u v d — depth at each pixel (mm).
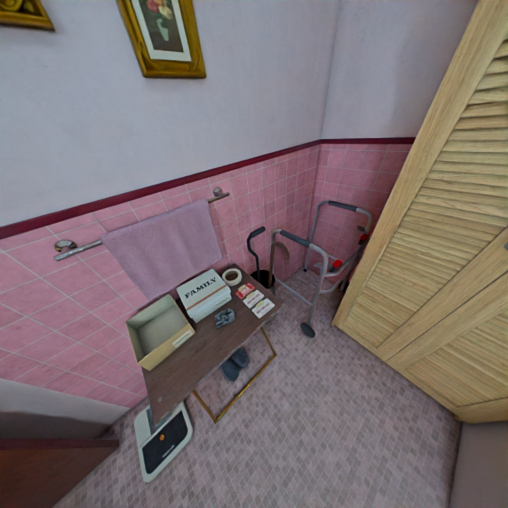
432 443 820
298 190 1179
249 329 701
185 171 646
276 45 660
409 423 878
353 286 940
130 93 464
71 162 449
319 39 772
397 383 1007
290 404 985
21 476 609
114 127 473
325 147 1099
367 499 721
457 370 732
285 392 1030
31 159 406
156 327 749
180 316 780
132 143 512
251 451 860
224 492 773
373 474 769
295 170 1061
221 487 784
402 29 671
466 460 736
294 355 1183
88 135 448
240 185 835
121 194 540
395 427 872
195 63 513
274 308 765
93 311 645
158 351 605
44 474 672
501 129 394
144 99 487
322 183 1235
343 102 923
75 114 419
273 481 782
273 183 983
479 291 557
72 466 752
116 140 487
